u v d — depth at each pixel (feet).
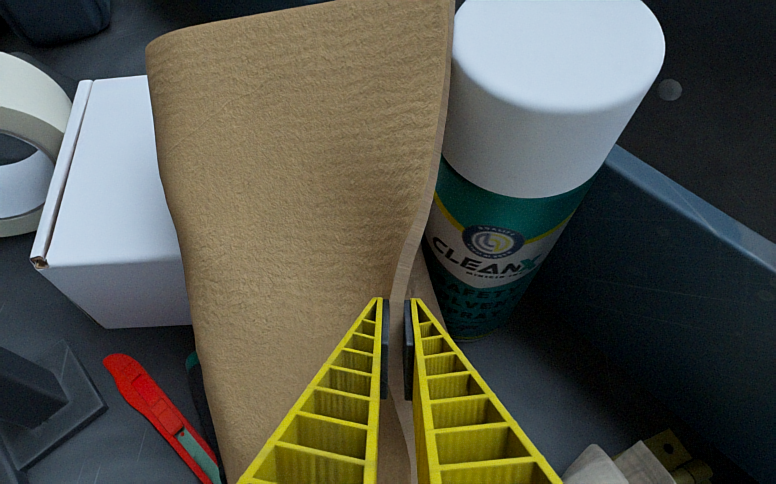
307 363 0.583
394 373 0.479
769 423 0.733
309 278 0.590
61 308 1.095
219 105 0.618
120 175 0.905
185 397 0.981
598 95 0.446
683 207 0.634
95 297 0.935
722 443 0.839
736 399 0.753
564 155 0.496
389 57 0.520
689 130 1.088
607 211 0.725
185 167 0.646
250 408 0.609
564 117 0.451
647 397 0.908
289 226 0.597
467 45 0.489
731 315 0.667
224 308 0.631
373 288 0.541
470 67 0.476
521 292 0.821
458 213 0.633
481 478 0.260
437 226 0.700
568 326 0.980
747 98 0.967
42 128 0.984
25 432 0.949
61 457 0.948
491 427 0.290
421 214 0.478
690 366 0.785
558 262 0.887
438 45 0.487
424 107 0.493
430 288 0.756
